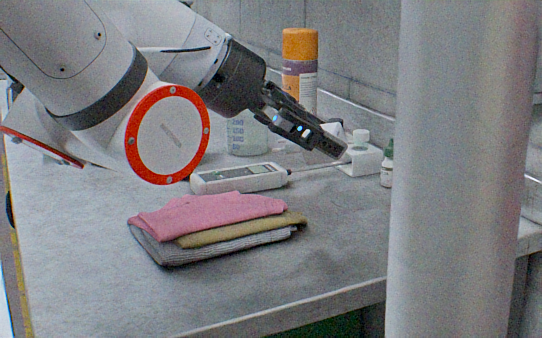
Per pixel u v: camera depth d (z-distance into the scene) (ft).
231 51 1.969
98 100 1.356
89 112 1.357
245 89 1.991
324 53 4.193
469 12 0.351
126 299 1.866
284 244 2.332
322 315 2.011
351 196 2.859
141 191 2.733
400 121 0.393
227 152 3.365
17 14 1.157
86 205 2.532
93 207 2.519
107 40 1.346
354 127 3.861
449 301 0.397
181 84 1.908
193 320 1.792
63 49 1.252
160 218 2.243
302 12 4.402
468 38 0.354
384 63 3.608
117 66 1.373
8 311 2.111
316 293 2.003
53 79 1.278
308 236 2.416
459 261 0.390
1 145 11.995
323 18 4.155
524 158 0.403
